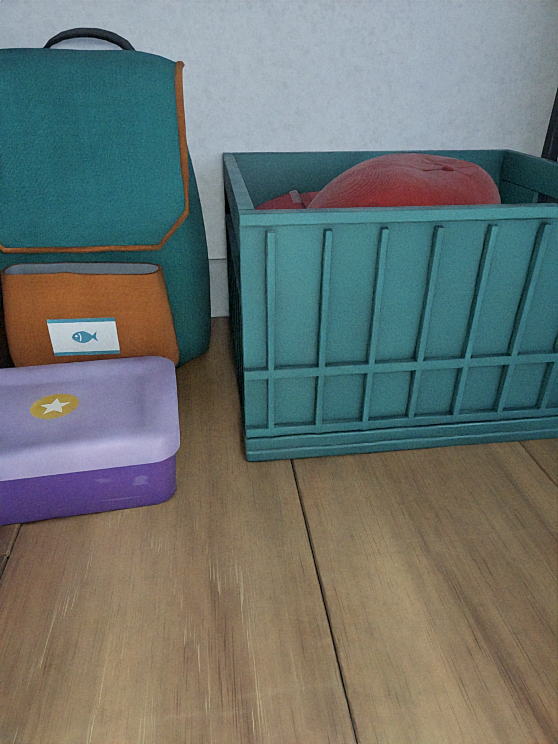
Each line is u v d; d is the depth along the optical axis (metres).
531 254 0.372
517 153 0.573
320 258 0.353
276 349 0.383
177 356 0.480
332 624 0.304
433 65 0.574
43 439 0.347
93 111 0.403
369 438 0.429
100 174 0.422
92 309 0.440
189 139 0.579
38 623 0.303
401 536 0.361
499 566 0.339
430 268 0.364
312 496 0.394
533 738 0.252
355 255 0.355
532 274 0.374
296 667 0.281
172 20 0.524
